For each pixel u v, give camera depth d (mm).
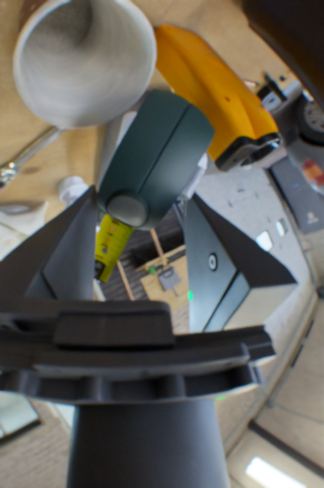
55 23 72
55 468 1050
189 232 101
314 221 3773
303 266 3796
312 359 2697
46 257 54
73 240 73
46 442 1103
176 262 2169
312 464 1258
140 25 55
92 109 98
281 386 2414
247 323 66
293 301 3192
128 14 53
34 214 249
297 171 3687
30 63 70
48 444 1104
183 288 2121
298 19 62
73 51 94
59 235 63
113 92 96
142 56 74
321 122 1310
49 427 1158
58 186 260
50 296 56
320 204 3529
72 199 253
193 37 109
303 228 4055
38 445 1068
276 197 3967
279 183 4158
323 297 3869
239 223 2898
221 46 136
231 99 97
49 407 1218
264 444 1786
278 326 2763
